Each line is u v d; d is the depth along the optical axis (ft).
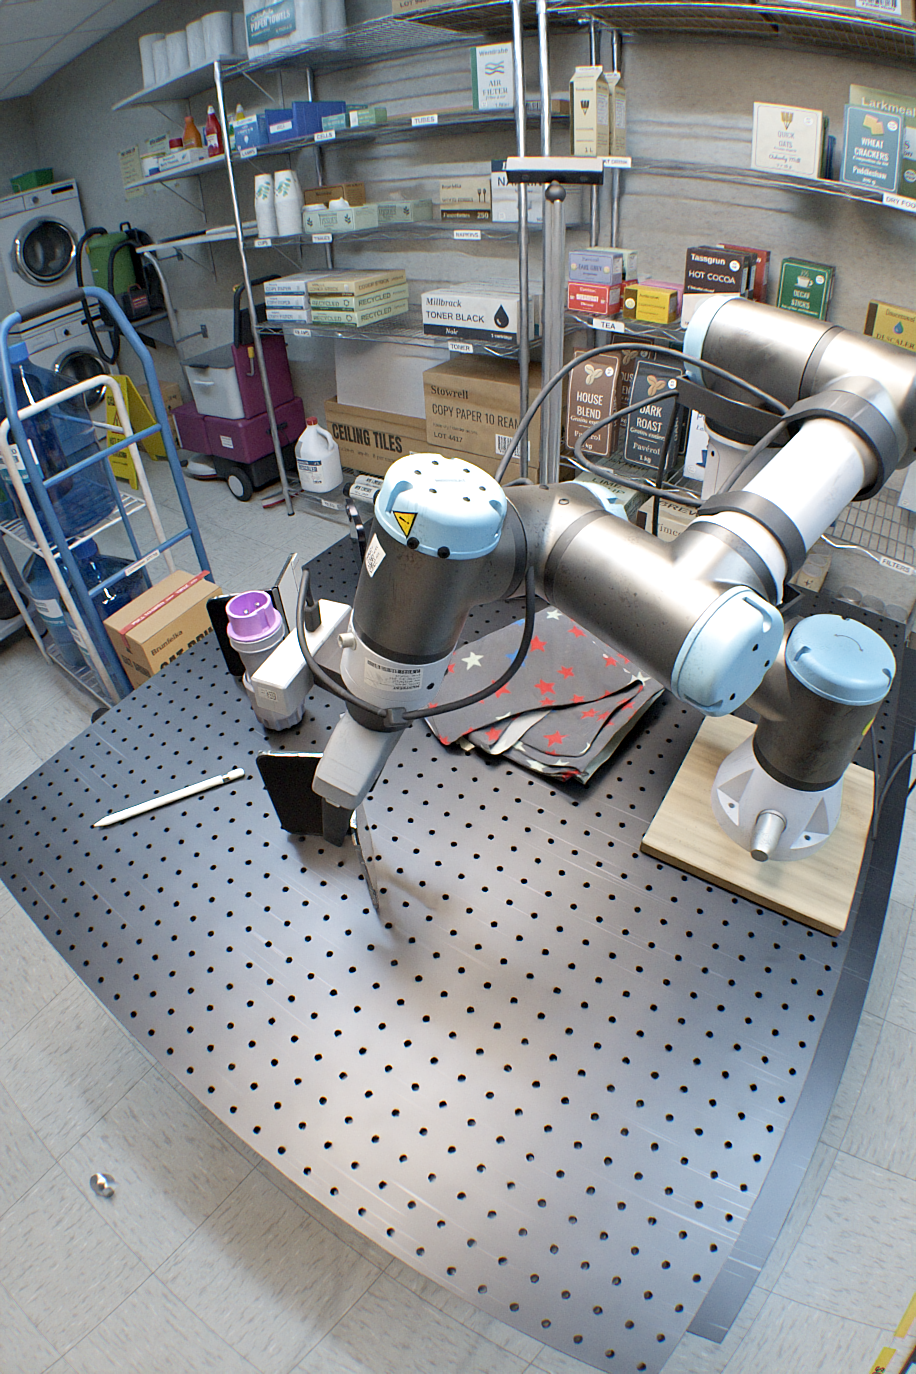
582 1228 1.156
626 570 1.017
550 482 3.225
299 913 1.822
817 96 3.634
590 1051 1.486
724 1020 1.508
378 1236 1.162
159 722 2.435
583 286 4.868
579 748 2.069
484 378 6.466
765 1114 1.305
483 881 1.883
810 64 3.458
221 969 1.687
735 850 1.837
